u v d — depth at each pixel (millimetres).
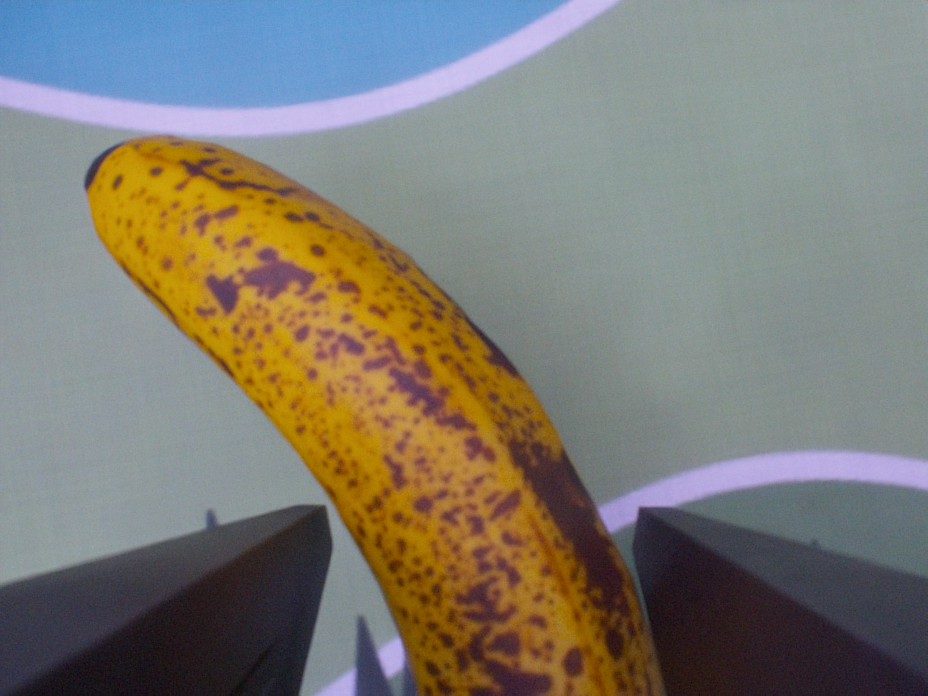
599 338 189
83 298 187
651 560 108
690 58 193
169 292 113
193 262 111
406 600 103
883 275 191
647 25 193
